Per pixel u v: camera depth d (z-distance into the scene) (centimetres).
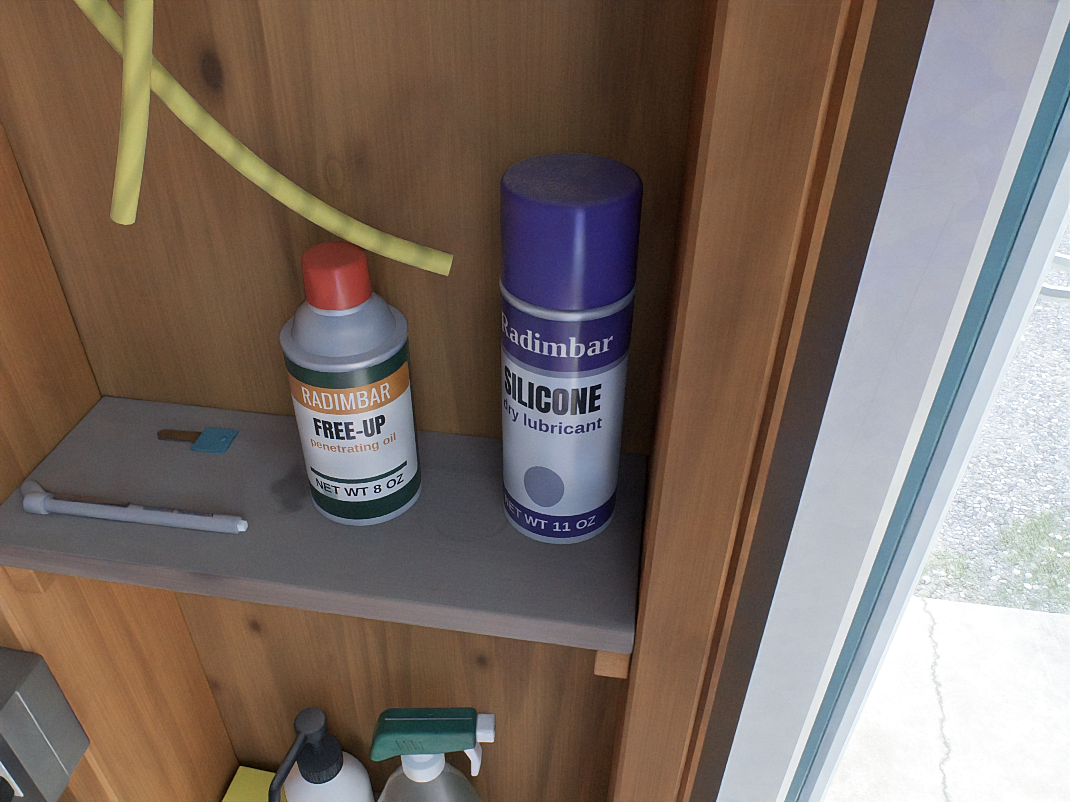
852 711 43.1
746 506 35.9
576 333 38.3
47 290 51.0
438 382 52.2
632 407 51.0
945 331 20.5
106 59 43.2
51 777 54.1
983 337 29.9
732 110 26.2
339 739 79.7
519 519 46.7
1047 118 24.9
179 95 36.9
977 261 19.7
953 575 215.0
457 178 44.0
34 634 52.8
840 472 23.6
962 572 215.8
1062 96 24.5
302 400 43.1
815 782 47.5
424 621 44.0
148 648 66.3
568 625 42.3
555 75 40.1
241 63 42.2
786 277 29.3
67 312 53.0
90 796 63.8
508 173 37.4
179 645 71.1
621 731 50.3
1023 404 274.3
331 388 41.8
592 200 35.1
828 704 42.9
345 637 69.7
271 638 71.6
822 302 24.1
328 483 46.0
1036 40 16.5
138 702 65.6
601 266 36.6
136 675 65.0
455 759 78.4
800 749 32.4
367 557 45.7
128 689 64.0
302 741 67.5
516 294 38.4
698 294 30.2
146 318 53.0
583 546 46.4
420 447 53.2
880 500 23.9
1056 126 25.6
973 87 17.2
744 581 33.4
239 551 46.0
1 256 47.0
